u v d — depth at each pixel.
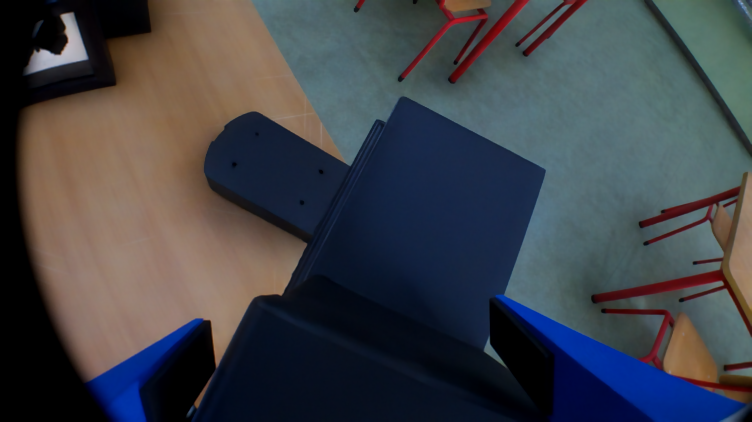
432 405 0.065
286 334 0.063
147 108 0.411
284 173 0.402
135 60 0.425
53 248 0.306
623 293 1.449
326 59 1.452
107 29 0.403
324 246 0.159
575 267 1.618
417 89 1.619
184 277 0.361
